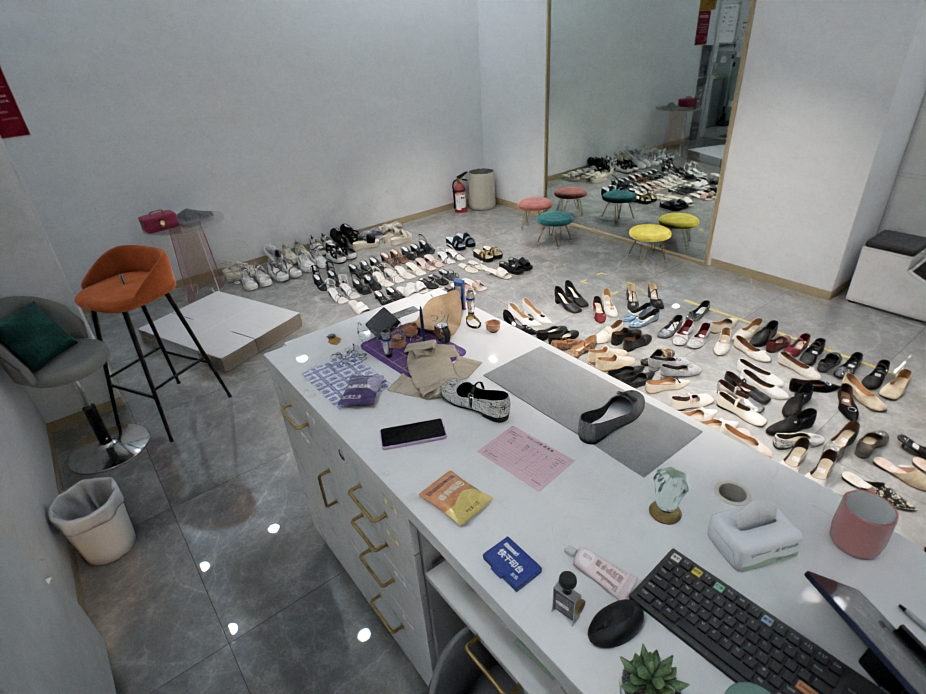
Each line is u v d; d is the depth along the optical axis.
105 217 4.039
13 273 2.573
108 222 4.063
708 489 1.153
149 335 3.665
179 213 4.111
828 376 2.969
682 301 3.819
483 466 1.251
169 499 2.460
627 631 0.875
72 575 2.050
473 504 1.135
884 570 0.967
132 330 2.588
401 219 5.642
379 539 1.442
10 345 2.331
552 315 3.752
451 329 1.784
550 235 5.063
